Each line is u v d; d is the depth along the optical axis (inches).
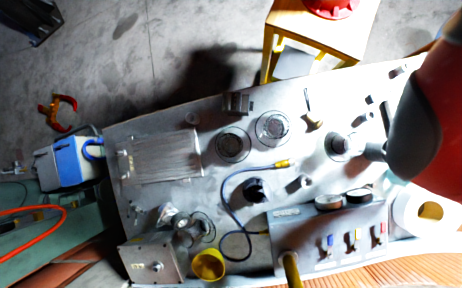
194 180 21.67
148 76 58.97
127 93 60.28
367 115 17.26
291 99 19.87
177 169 21.37
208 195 21.50
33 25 64.23
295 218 16.46
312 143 19.71
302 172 19.96
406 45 46.95
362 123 18.82
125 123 22.75
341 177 19.35
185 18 56.62
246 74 54.54
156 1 57.96
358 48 19.05
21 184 34.90
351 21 18.99
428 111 3.93
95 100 62.47
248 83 54.56
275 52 47.97
